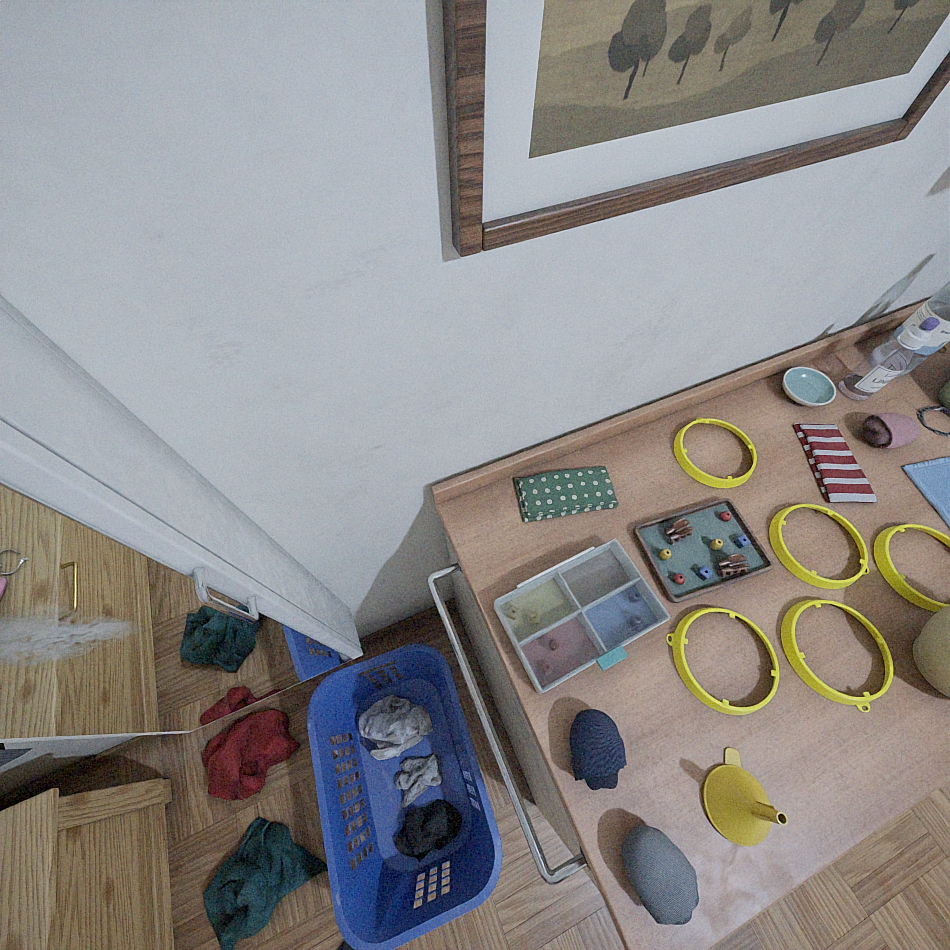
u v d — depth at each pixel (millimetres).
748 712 608
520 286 479
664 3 304
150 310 343
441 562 1137
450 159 335
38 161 253
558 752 590
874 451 835
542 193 383
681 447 811
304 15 249
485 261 434
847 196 587
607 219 454
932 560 729
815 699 625
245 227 323
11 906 818
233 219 316
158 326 356
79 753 1194
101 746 1224
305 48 260
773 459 823
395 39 273
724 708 605
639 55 324
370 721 1309
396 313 441
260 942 1126
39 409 289
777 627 673
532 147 347
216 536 487
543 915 1156
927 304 831
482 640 1002
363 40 267
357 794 1213
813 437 829
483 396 617
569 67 312
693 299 635
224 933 1074
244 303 369
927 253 828
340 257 371
